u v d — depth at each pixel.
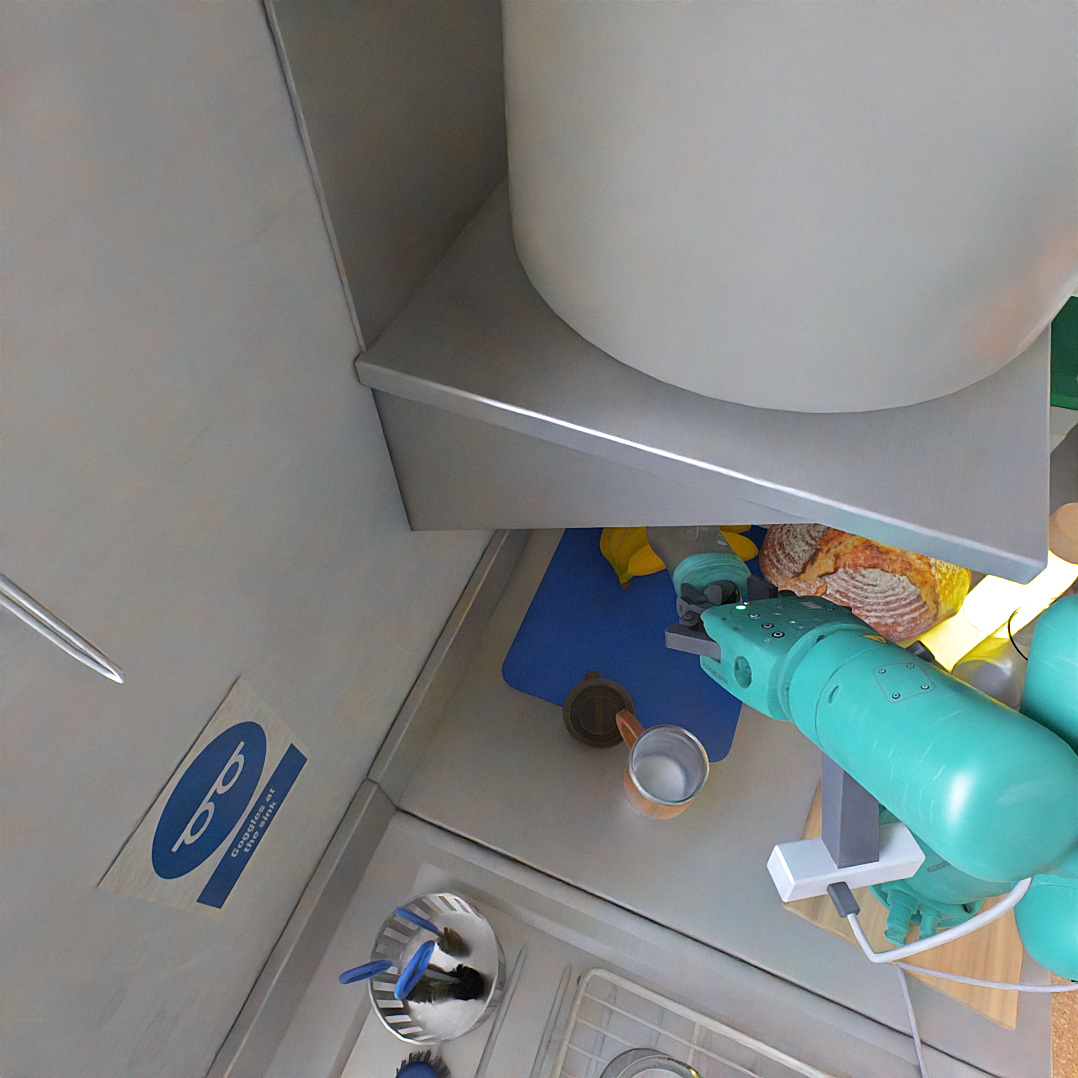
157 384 0.294
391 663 0.653
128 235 0.260
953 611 0.843
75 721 0.309
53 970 0.348
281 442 0.388
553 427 0.404
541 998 0.666
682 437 0.392
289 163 0.326
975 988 0.652
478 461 0.478
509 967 0.680
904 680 0.360
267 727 0.468
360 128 0.358
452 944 0.622
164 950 0.438
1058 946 0.429
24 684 0.278
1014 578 0.359
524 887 0.713
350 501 0.483
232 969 0.537
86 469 0.274
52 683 0.291
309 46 0.308
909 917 0.654
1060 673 0.335
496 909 0.708
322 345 0.395
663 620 0.876
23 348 0.236
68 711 0.304
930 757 0.318
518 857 0.728
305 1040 0.644
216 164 0.287
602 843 0.735
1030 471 0.377
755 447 0.388
